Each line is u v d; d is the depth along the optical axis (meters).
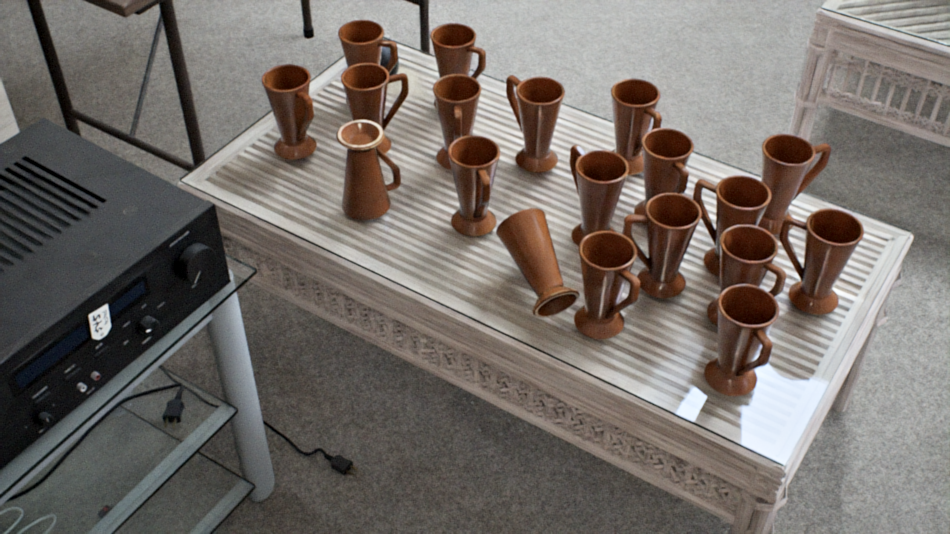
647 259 1.654
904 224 2.433
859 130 2.678
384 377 2.107
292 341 2.172
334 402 2.062
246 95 2.766
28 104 2.731
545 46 2.935
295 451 1.981
